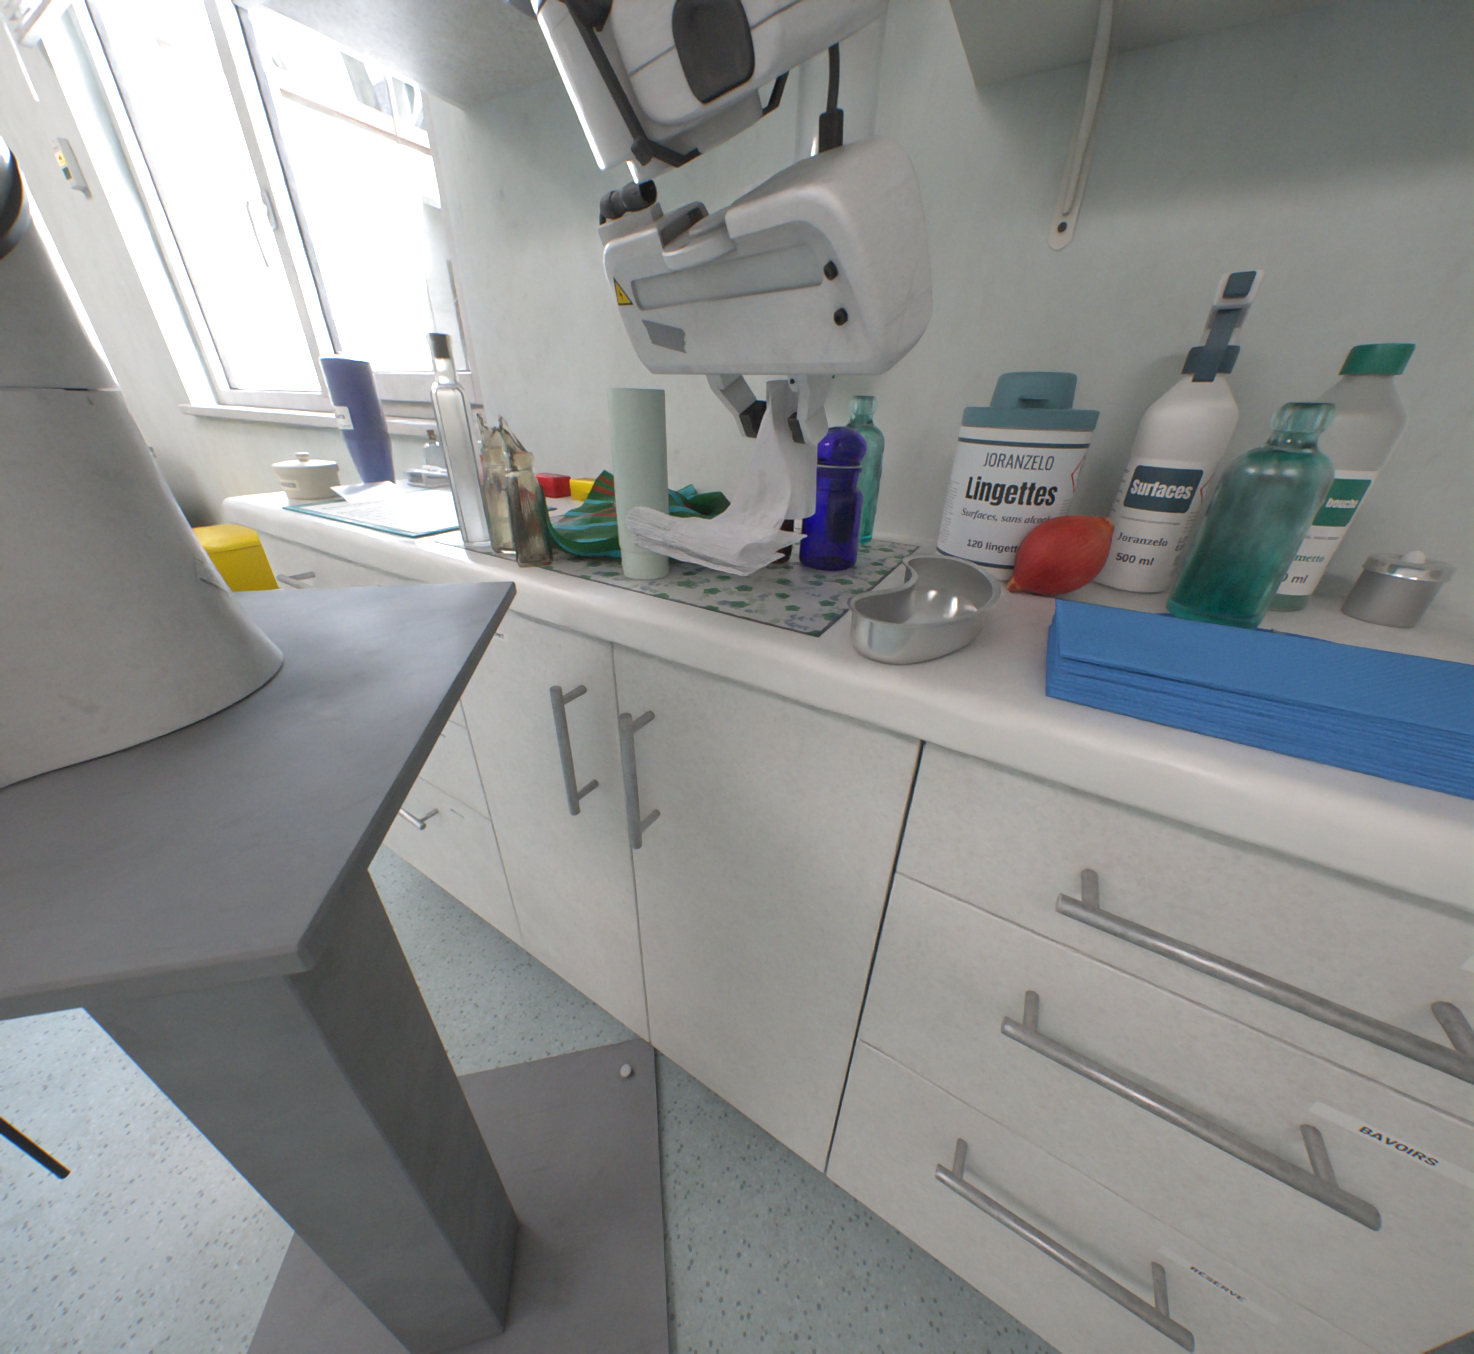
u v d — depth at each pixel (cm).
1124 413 54.2
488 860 87.6
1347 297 44.1
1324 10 39.5
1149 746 27.6
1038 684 33.2
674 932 64.5
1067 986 38.0
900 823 40.2
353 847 18.0
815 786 43.3
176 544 24.4
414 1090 44.9
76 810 19.2
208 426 176.0
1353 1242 34.1
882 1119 56.6
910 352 62.1
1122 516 49.4
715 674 41.2
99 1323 63.4
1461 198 39.6
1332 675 28.0
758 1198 74.9
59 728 21.0
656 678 48.4
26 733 20.4
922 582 49.4
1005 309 56.0
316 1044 33.6
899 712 33.8
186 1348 61.9
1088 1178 44.3
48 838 18.0
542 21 19.2
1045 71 48.0
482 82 73.2
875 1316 65.5
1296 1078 32.0
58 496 20.2
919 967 45.0
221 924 15.3
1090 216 50.1
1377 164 40.9
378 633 33.9
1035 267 53.5
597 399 88.3
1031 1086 43.5
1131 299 50.8
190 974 14.3
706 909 58.8
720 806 50.6
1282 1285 38.2
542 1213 72.1
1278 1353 40.8
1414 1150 30.0
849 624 41.4
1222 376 43.5
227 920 15.4
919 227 20.7
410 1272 50.7
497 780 74.1
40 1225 70.6
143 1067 31.4
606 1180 75.3
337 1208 42.9
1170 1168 39.4
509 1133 79.8
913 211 20.3
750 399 33.3
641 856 61.7
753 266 23.6
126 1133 79.5
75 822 18.7
